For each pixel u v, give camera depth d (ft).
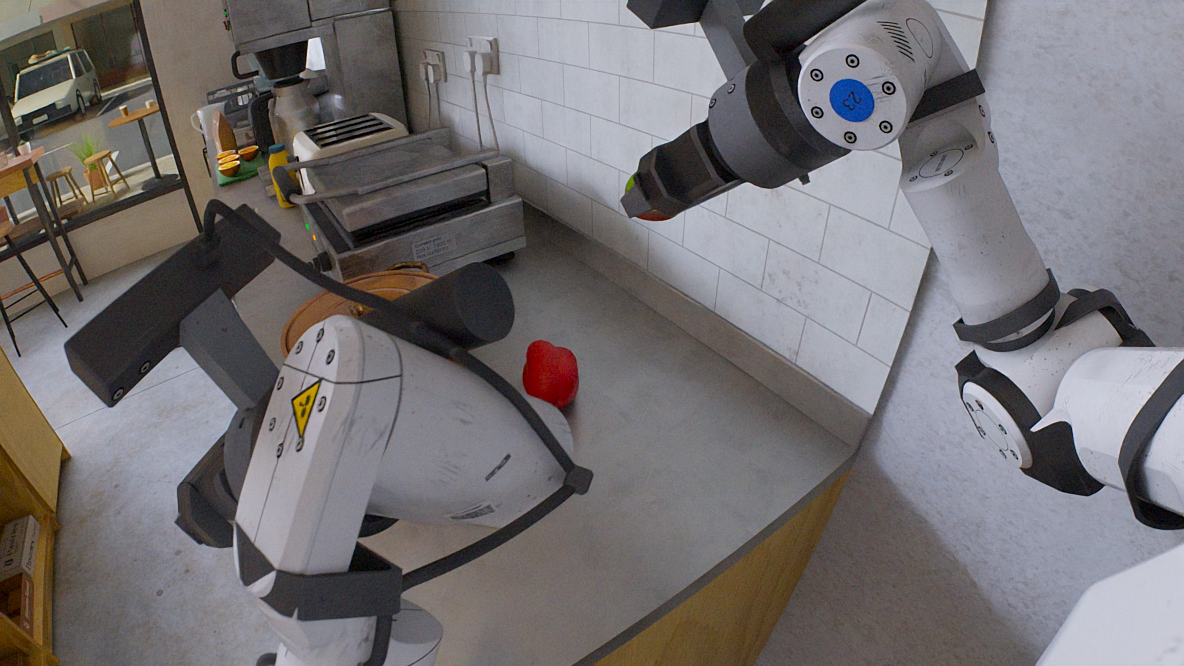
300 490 0.552
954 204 0.993
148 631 4.282
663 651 2.054
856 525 2.397
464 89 4.028
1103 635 0.256
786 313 2.312
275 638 4.395
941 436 1.873
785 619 3.124
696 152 1.328
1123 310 0.940
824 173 1.897
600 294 3.221
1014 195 1.366
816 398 2.307
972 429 1.748
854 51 0.827
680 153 1.371
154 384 7.283
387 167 3.258
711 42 1.234
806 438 2.290
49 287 9.687
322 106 5.409
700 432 2.349
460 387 0.708
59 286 9.836
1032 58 1.160
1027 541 1.647
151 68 9.123
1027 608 1.695
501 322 0.788
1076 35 1.029
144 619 4.377
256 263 0.899
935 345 1.784
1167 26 0.815
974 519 1.834
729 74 1.249
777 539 2.144
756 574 2.238
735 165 1.262
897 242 1.752
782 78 1.070
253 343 0.857
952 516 1.922
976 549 1.856
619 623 1.689
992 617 1.851
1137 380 0.732
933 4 1.309
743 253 2.395
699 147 1.318
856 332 2.037
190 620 4.441
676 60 2.259
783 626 3.165
